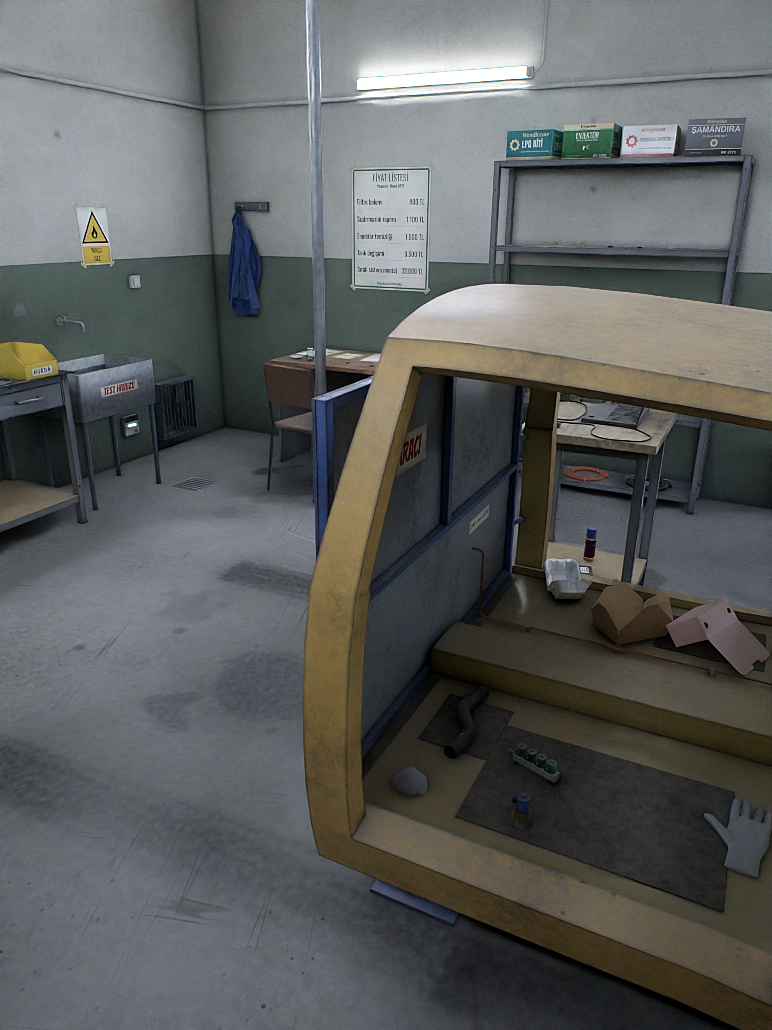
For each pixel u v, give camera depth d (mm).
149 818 2268
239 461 5595
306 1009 1725
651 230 4569
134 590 3650
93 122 4794
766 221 4295
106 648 3158
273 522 4481
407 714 2209
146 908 1973
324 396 1574
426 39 4790
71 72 4593
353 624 1572
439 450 2221
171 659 3084
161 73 5224
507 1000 1749
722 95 4198
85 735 2628
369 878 2069
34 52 4355
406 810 1854
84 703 2800
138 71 5044
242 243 5757
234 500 4823
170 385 5822
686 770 1998
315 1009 1725
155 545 4152
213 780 2424
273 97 5366
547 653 2362
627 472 5099
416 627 2297
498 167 4519
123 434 5448
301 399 4611
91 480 4573
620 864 1700
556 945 1616
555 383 1404
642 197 4534
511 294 1875
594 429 3102
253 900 1999
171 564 3927
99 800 2336
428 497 2205
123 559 3979
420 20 4770
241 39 5334
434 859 1693
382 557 1983
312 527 4414
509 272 5011
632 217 4592
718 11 4087
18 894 2010
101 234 4994
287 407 5530
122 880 2056
